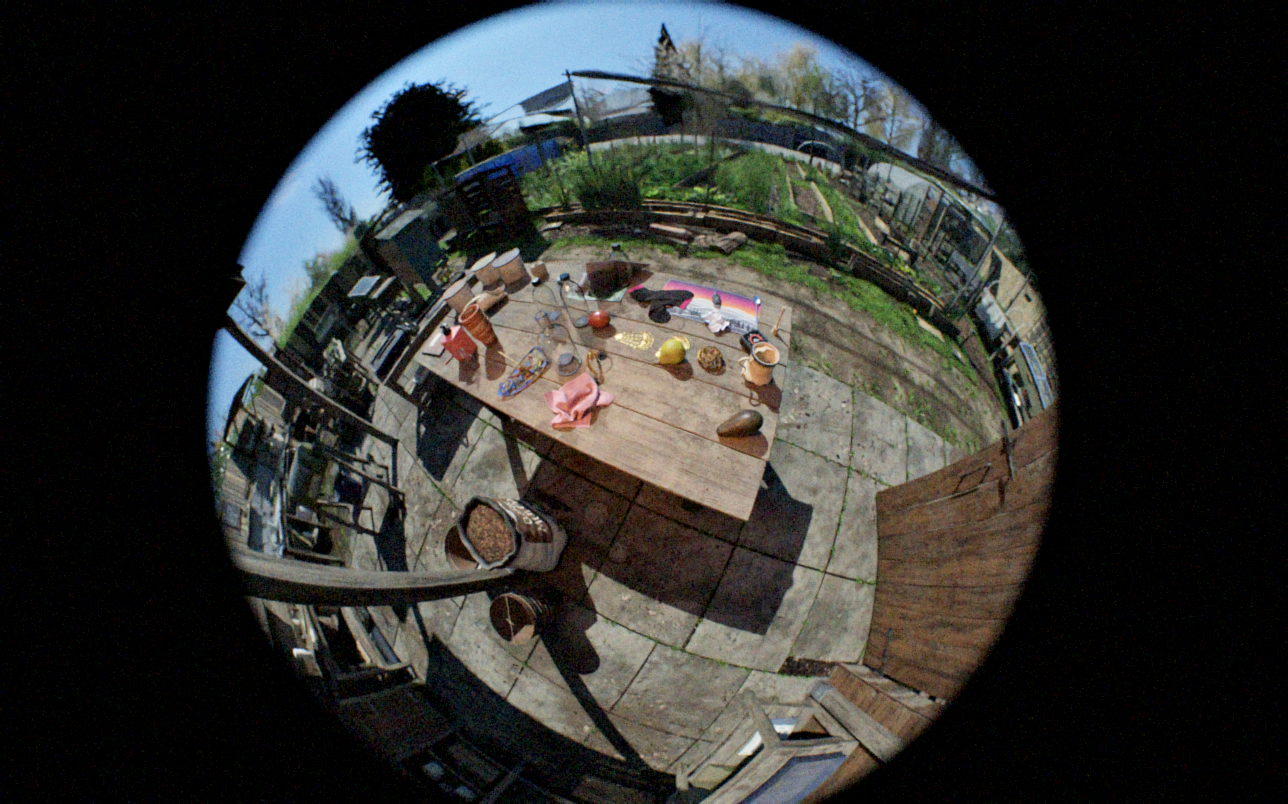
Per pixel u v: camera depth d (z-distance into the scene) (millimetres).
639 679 849
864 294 1748
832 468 1181
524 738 603
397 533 1347
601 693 817
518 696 795
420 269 1570
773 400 599
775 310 735
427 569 1208
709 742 555
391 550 1283
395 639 911
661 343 725
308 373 2109
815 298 1773
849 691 405
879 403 1276
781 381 619
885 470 1086
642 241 2444
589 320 753
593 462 1417
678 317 764
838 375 1427
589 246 2573
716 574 1069
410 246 1346
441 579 624
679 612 1008
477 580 787
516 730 638
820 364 1483
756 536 1116
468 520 903
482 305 913
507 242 3048
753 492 513
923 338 1415
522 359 727
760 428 531
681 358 644
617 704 775
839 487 1126
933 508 548
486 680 839
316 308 2967
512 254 969
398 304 2960
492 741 540
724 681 775
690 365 678
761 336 657
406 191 6568
